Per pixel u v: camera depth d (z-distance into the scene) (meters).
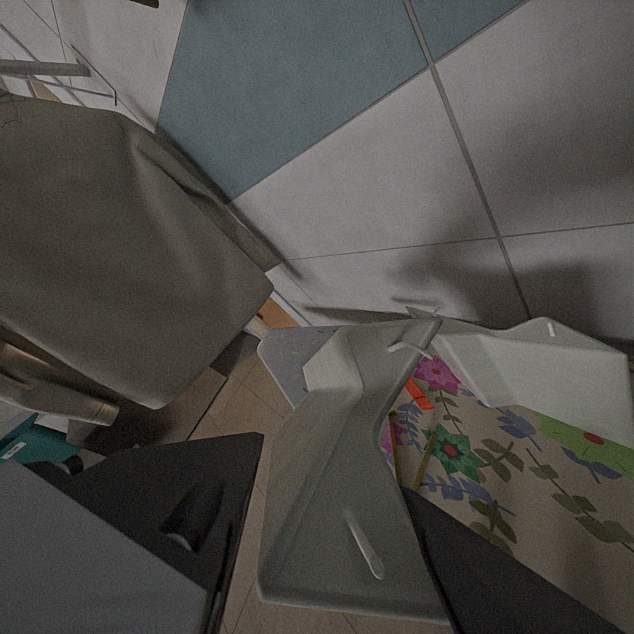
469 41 0.146
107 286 0.305
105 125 0.328
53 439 1.511
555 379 0.163
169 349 0.319
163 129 0.390
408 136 0.203
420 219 0.258
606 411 0.157
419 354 0.082
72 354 0.247
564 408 0.183
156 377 0.292
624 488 0.159
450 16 0.142
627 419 0.151
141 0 0.182
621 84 0.128
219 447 0.058
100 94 0.378
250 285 0.424
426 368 0.299
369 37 0.169
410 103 0.185
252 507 0.783
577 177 0.165
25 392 0.222
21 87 0.554
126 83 0.352
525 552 0.157
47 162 0.282
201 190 0.401
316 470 0.062
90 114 0.318
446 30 0.147
